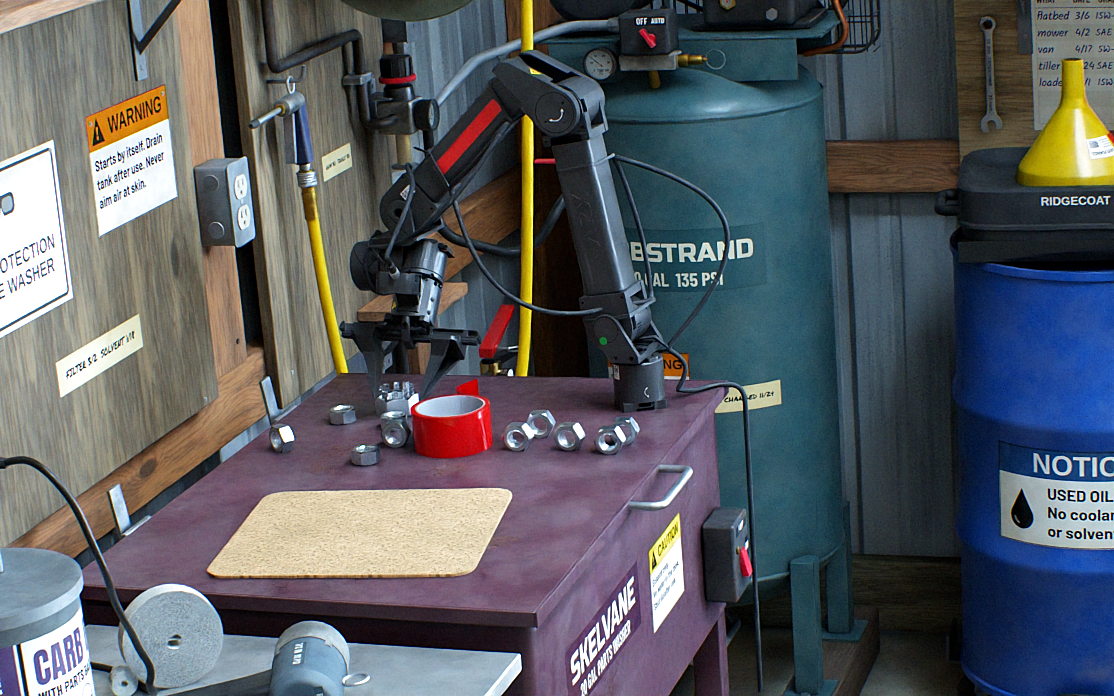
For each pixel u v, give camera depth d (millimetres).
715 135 3663
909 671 4216
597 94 2799
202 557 2472
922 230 4182
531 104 2767
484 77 4028
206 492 2674
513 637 2293
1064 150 3658
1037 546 3697
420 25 3507
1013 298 3609
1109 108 3961
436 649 2286
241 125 3050
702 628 2894
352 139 3356
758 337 3764
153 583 2409
